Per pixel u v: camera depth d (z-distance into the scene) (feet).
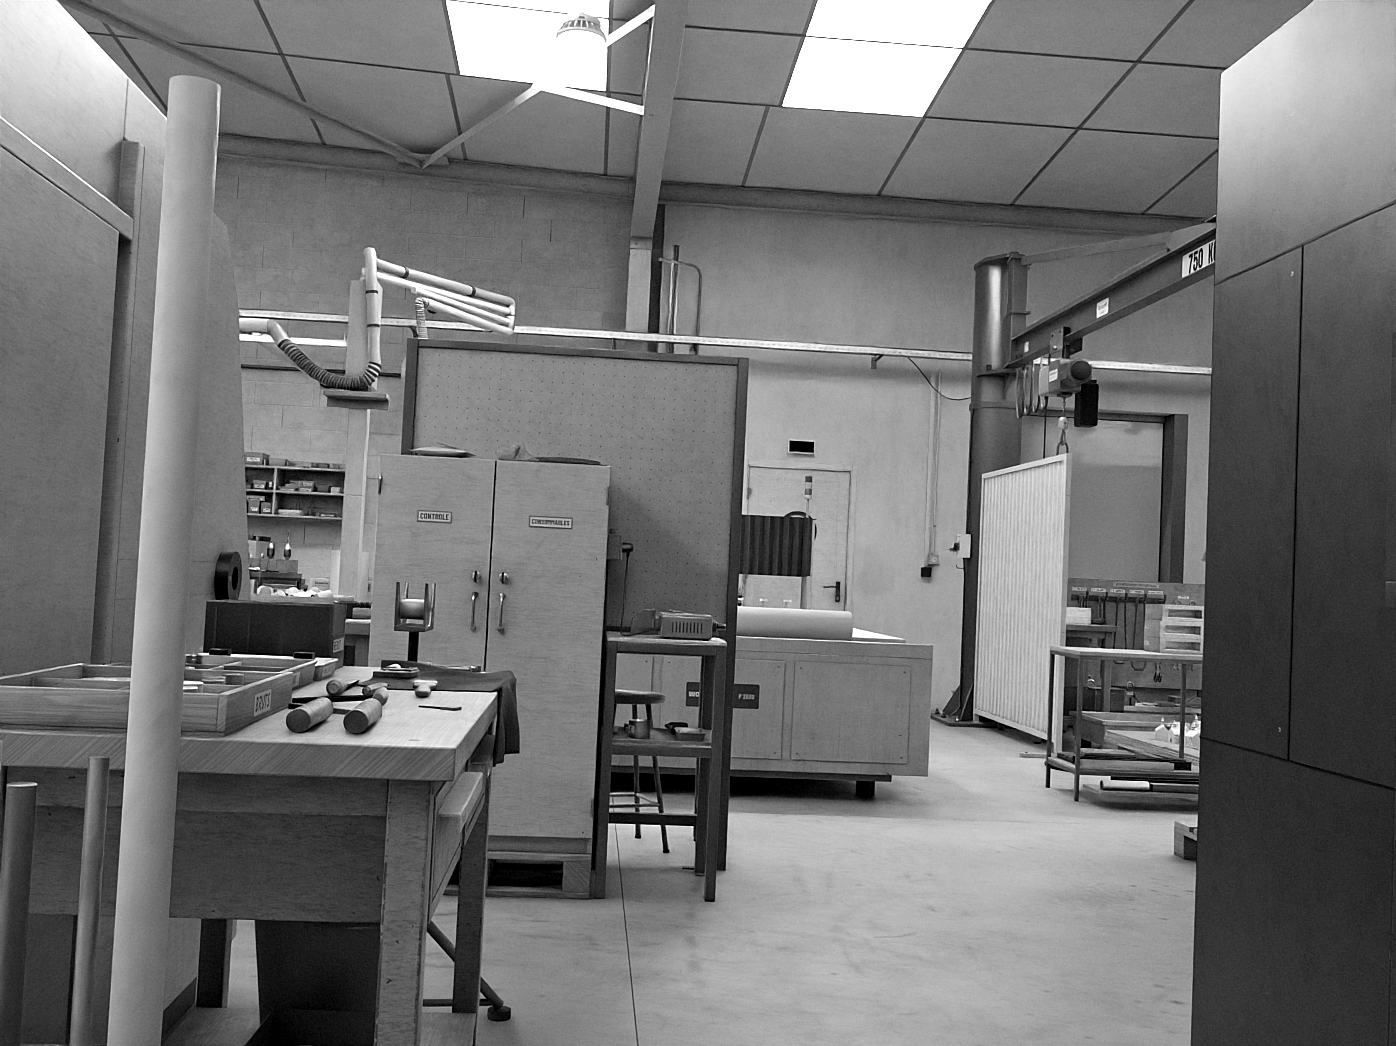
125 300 7.977
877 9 29.056
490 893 14.704
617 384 16.756
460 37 31.457
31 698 5.228
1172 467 40.695
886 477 39.971
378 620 14.724
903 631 39.830
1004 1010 11.565
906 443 40.059
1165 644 24.236
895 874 16.816
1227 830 9.767
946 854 18.233
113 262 7.695
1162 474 41.365
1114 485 41.259
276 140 38.318
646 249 39.178
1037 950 13.556
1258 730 9.392
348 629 15.435
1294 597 9.003
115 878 5.605
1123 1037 11.003
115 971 3.996
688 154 37.238
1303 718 8.814
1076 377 30.541
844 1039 10.638
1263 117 9.766
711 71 32.204
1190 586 40.267
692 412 16.816
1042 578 30.941
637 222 37.921
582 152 37.573
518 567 14.866
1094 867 17.827
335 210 39.822
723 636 16.707
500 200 40.215
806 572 35.062
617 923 13.837
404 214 39.978
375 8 30.367
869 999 11.695
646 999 11.406
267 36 32.154
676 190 39.305
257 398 39.428
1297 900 8.776
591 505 14.956
